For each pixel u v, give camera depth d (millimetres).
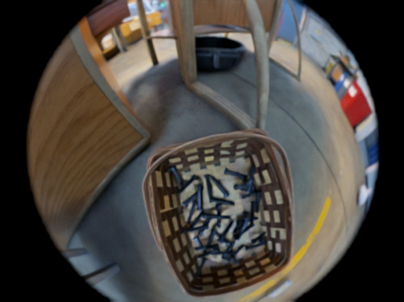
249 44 869
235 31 362
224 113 409
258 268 160
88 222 240
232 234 267
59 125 64
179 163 305
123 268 174
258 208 280
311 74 768
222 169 345
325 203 254
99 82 101
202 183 332
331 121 447
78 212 177
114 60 916
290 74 611
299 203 284
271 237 217
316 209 257
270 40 494
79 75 59
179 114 430
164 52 729
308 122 424
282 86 527
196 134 395
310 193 291
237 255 232
